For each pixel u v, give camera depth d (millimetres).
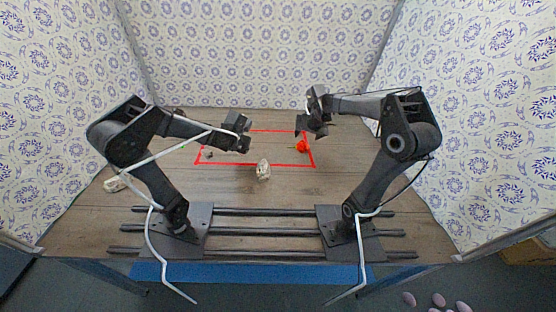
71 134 661
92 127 313
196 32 944
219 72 1077
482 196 519
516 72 456
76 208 650
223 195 711
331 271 985
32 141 541
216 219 636
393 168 369
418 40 760
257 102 1208
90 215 632
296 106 1224
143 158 351
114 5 837
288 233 598
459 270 1197
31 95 540
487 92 519
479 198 526
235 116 579
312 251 548
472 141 549
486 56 517
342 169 832
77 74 679
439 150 662
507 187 466
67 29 634
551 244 1056
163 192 428
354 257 532
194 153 885
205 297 1063
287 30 929
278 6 867
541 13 410
